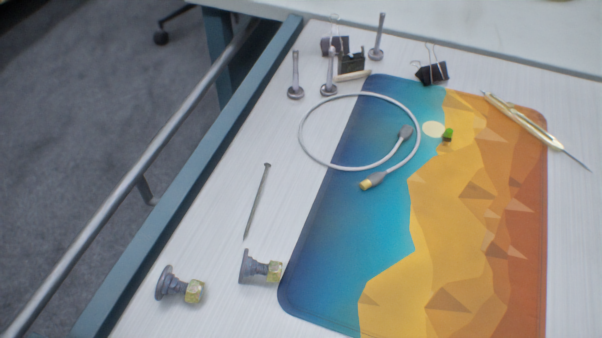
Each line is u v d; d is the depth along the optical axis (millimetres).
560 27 685
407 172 488
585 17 705
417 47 640
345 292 398
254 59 1057
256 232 438
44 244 1238
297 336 374
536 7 722
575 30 680
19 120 1556
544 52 640
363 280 405
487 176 485
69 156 1448
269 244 430
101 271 1188
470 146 514
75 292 1148
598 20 700
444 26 678
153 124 1546
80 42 1860
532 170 492
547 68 629
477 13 705
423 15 697
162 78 1707
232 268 413
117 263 427
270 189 473
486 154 506
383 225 443
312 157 499
